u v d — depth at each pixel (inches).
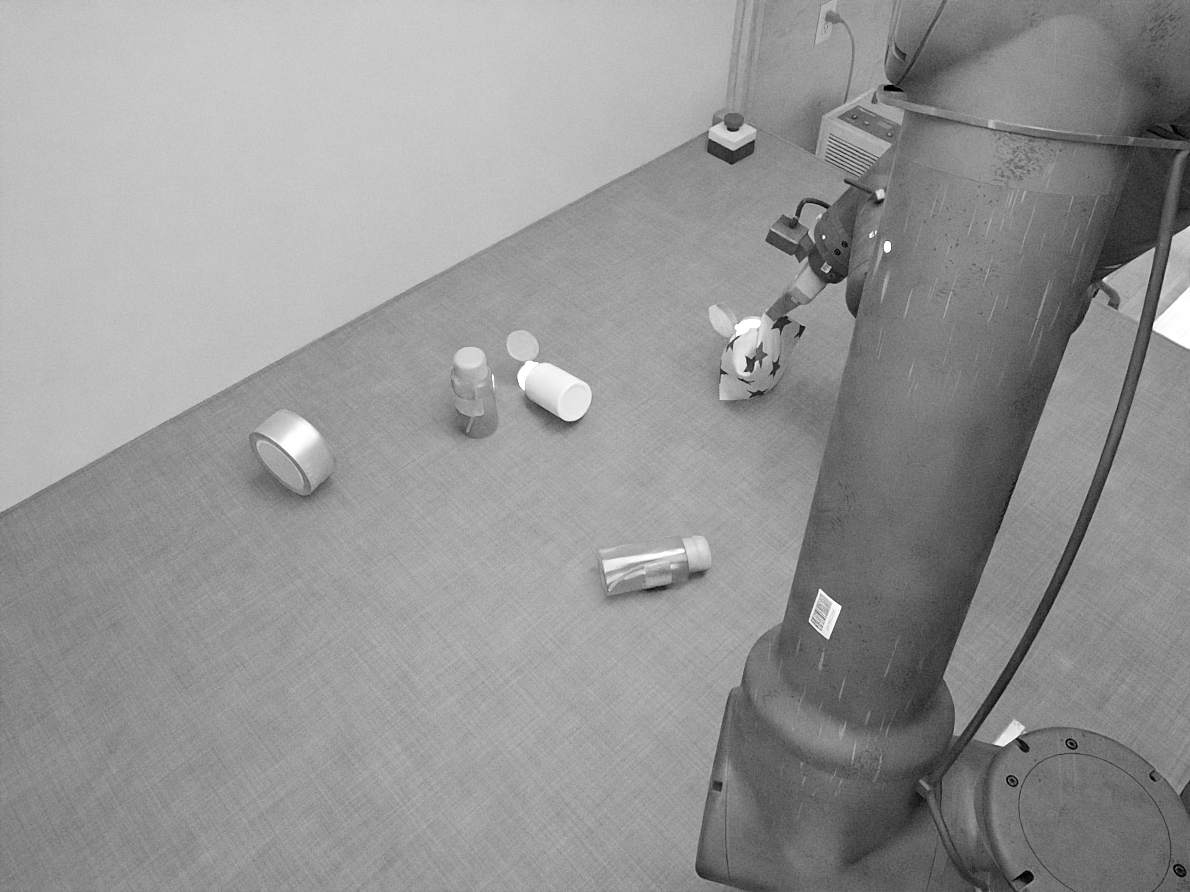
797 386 54.98
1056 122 16.19
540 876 36.76
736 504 49.16
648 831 37.91
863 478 21.15
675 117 70.48
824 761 24.10
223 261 50.08
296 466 47.12
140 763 39.87
